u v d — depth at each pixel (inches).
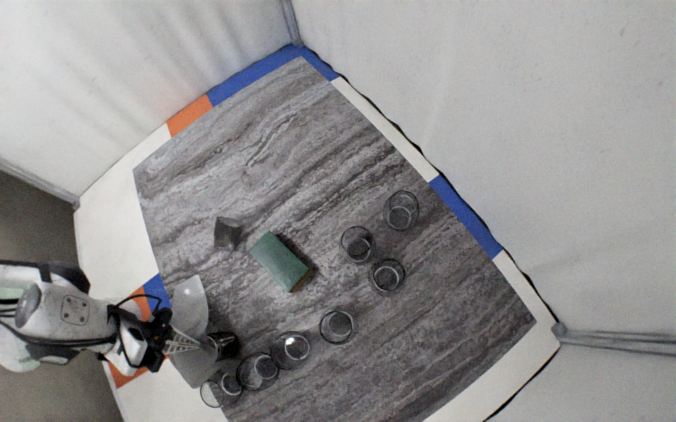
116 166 35.15
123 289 27.66
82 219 32.63
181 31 27.64
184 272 27.48
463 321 22.52
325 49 33.72
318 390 21.89
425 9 15.42
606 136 9.58
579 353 16.91
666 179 7.39
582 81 9.29
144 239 29.72
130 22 22.38
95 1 17.98
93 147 30.92
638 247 10.28
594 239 13.14
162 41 26.93
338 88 34.03
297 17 33.66
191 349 18.94
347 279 25.34
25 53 16.17
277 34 36.68
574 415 11.84
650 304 10.27
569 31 8.33
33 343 8.27
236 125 33.89
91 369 32.49
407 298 24.02
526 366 19.99
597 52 7.76
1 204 29.46
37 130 22.71
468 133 20.39
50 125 23.78
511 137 16.04
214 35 31.00
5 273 9.75
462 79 16.88
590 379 13.58
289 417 21.14
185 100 36.20
